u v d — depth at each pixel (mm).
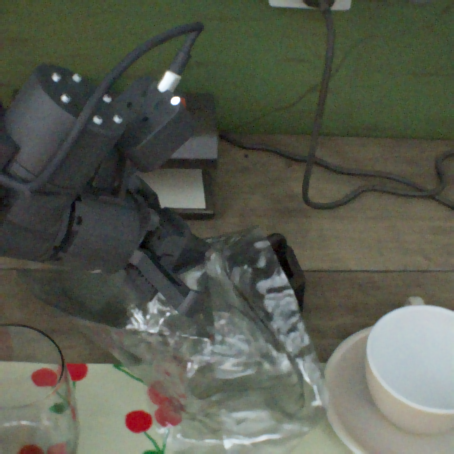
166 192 863
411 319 708
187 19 871
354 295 804
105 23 866
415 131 985
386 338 706
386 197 908
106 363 725
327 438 684
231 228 854
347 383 714
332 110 958
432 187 927
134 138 559
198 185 874
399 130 982
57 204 524
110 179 585
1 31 861
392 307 797
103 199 574
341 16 881
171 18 869
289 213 877
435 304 804
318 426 691
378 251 849
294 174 921
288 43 898
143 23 870
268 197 892
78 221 562
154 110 565
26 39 870
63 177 511
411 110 965
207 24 877
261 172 919
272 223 865
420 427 649
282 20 880
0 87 904
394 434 684
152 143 559
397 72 931
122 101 580
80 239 562
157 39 518
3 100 915
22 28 861
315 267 827
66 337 740
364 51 911
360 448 659
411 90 948
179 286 578
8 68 890
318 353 752
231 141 945
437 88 948
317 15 879
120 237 583
